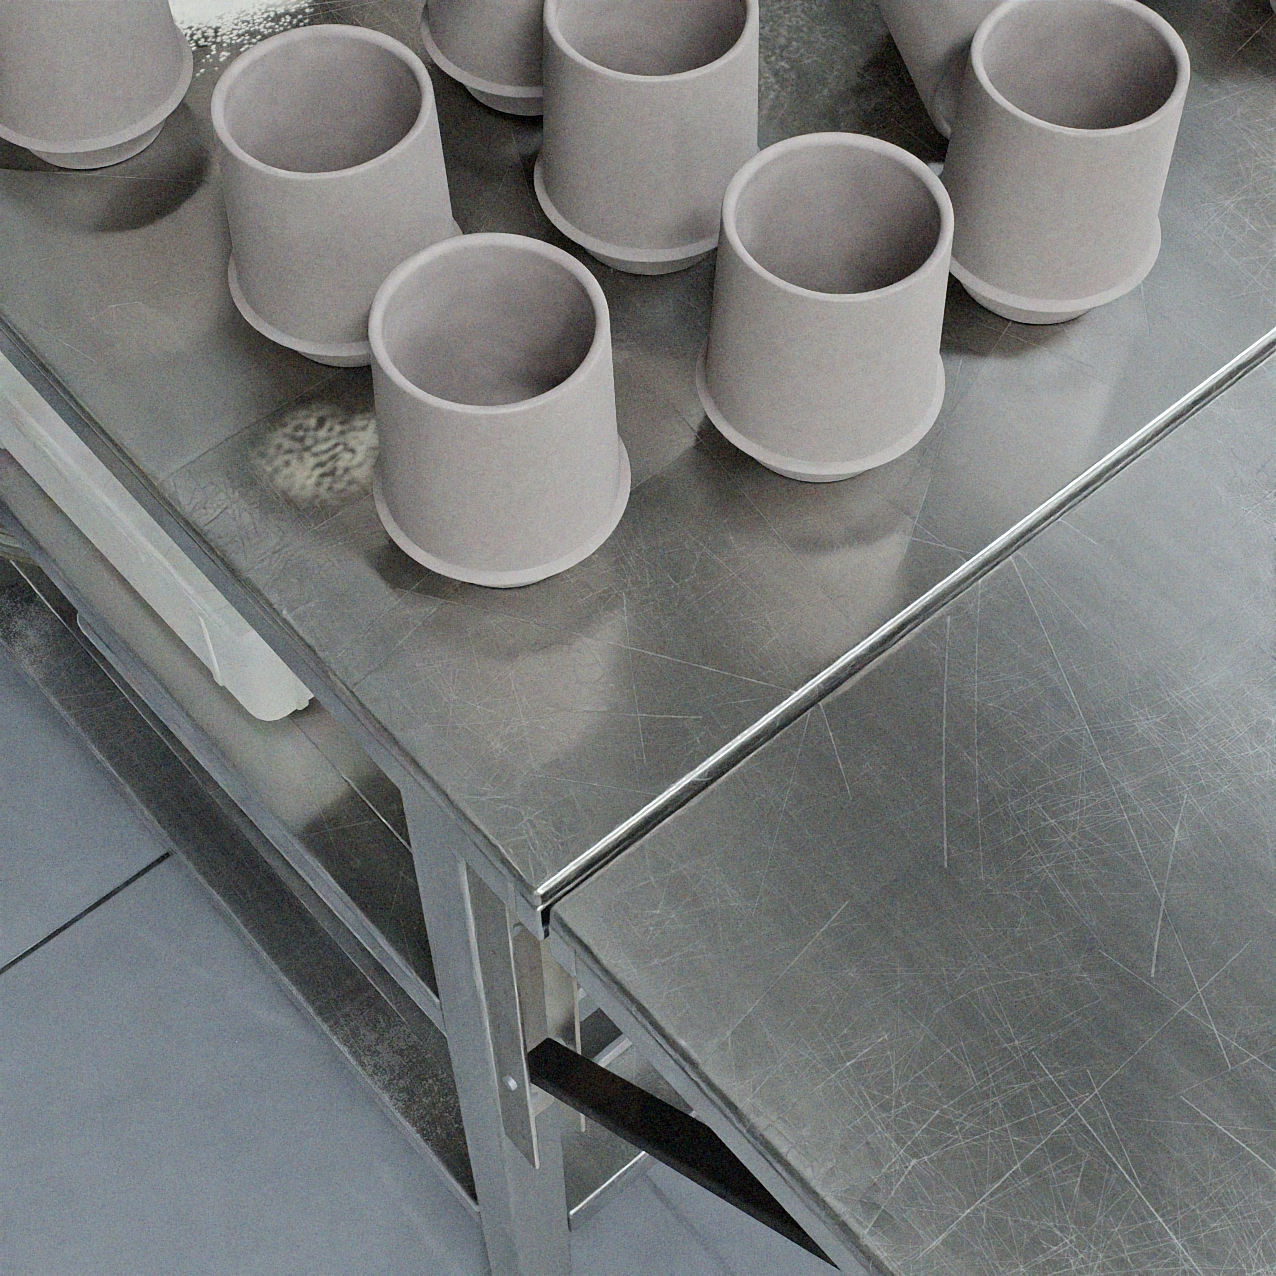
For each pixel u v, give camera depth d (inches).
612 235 33.05
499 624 30.69
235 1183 59.63
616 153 31.68
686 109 31.00
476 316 30.09
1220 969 27.79
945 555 31.33
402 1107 53.82
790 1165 26.40
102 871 64.89
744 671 30.26
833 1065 27.08
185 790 58.74
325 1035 55.77
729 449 32.40
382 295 28.28
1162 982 27.69
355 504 31.85
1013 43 32.10
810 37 37.32
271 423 32.68
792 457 30.93
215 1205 59.28
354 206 29.98
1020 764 29.44
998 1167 26.36
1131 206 31.33
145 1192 59.48
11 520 49.24
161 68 34.54
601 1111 38.46
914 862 28.63
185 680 46.27
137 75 34.10
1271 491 31.97
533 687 30.12
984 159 31.16
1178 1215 26.03
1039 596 30.94
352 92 32.06
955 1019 27.42
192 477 32.13
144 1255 58.52
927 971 27.78
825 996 27.59
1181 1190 26.20
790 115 36.27
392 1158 60.01
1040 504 31.84
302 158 33.02
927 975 27.75
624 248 33.18
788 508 31.80
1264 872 28.54
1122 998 27.57
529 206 35.13
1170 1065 27.07
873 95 36.53
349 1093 61.05
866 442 30.70
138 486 32.91
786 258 31.80
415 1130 53.49
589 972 28.36
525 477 28.33
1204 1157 26.42
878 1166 26.37
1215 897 28.34
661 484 32.04
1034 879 28.49
